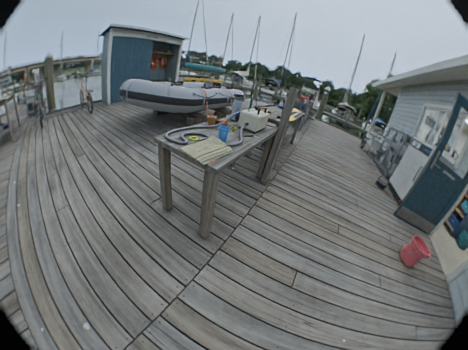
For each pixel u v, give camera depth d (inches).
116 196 46.76
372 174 115.63
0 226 15.32
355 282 34.49
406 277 33.09
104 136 79.22
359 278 35.63
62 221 31.05
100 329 15.23
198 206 53.20
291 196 67.35
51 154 52.66
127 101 79.12
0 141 41.31
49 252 22.08
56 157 52.24
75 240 28.84
